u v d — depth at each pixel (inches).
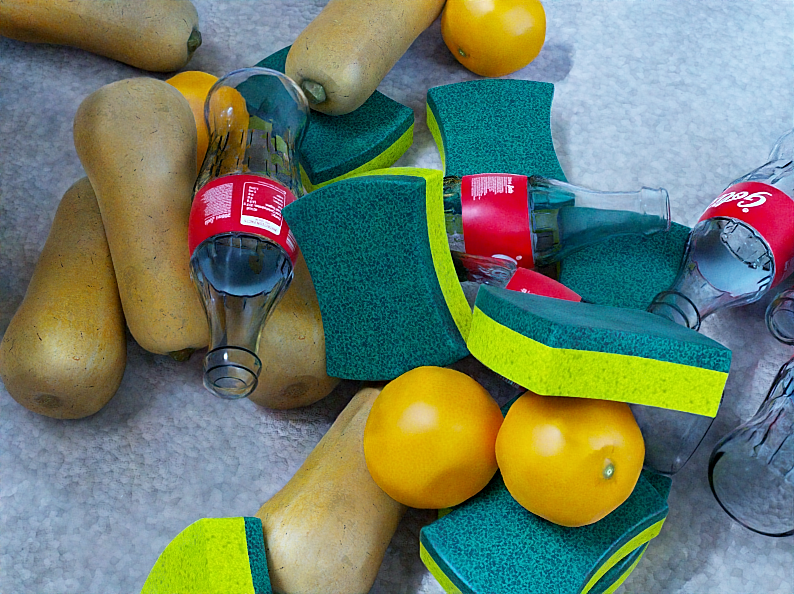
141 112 23.81
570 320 19.44
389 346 22.80
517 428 20.42
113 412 25.07
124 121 23.74
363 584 21.62
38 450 24.60
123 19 28.71
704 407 20.13
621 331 19.57
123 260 24.05
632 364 19.74
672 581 23.21
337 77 26.47
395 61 28.00
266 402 24.11
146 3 28.68
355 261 22.61
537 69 30.30
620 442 20.21
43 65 30.27
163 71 29.56
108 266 24.83
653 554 23.50
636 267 25.78
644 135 29.17
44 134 29.07
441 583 21.86
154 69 29.42
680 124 29.36
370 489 22.15
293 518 21.39
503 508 21.64
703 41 30.86
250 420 25.00
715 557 23.47
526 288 23.08
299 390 24.10
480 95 28.34
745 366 25.76
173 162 24.13
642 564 23.39
